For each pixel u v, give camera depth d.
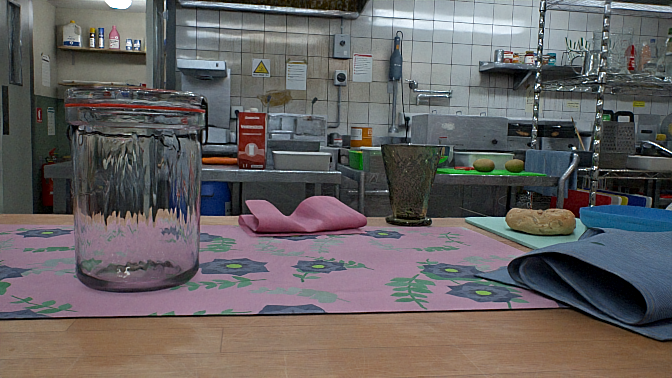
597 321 0.389
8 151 3.444
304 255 0.561
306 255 0.562
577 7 4.388
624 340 0.353
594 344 0.344
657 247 0.587
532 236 0.701
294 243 0.621
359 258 0.556
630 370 0.306
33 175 4.007
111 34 5.629
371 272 0.501
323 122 3.761
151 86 3.450
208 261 0.522
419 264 0.539
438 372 0.295
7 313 0.360
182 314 0.369
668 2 2.430
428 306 0.405
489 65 4.113
